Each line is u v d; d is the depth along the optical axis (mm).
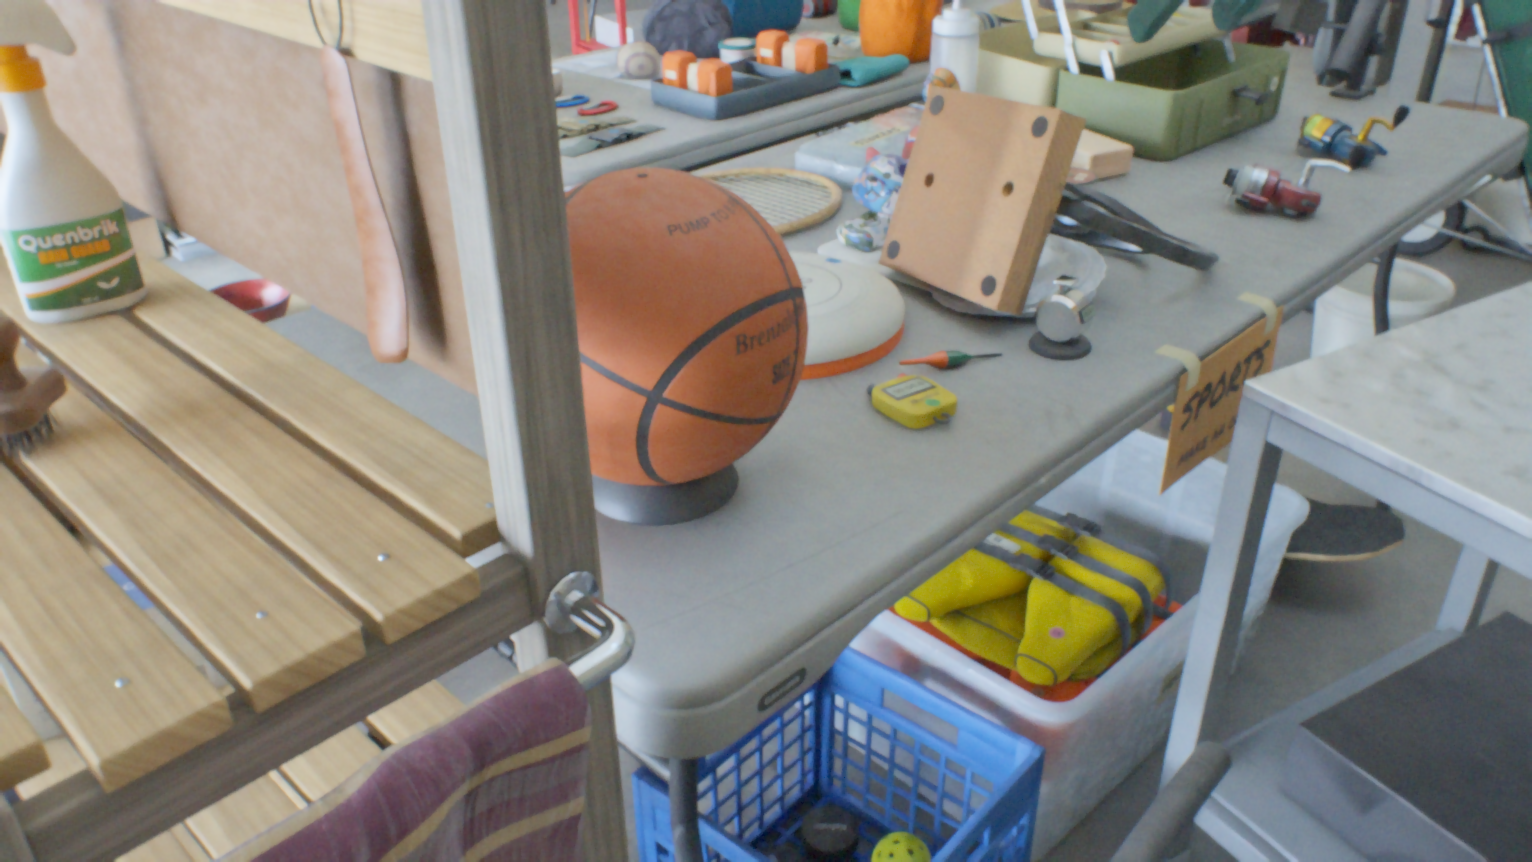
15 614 580
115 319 881
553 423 612
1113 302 1287
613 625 633
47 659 551
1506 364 1182
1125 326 1233
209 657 567
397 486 677
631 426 818
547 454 617
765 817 1628
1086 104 1762
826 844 1545
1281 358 2824
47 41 808
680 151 1823
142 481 684
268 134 726
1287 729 1456
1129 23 969
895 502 951
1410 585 2062
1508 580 2072
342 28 571
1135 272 1359
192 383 791
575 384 614
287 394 775
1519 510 958
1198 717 1335
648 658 791
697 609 835
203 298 913
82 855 509
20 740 506
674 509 925
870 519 930
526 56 526
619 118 1928
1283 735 1447
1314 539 1993
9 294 924
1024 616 1765
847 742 1582
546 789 603
